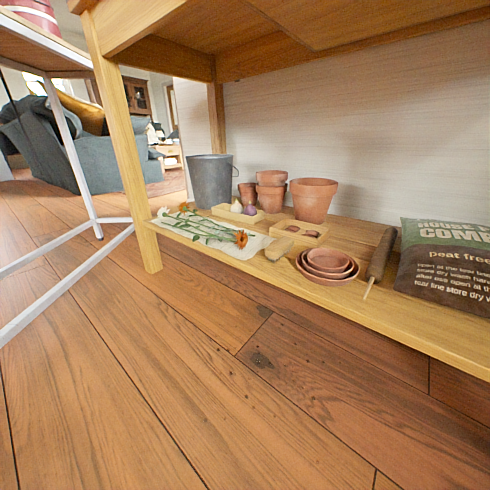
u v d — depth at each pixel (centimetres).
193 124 117.5
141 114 640.8
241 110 95.4
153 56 71.1
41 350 57.3
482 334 31.1
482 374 27.2
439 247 40.1
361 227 68.3
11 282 85.7
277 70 79.9
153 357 54.7
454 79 53.6
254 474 35.2
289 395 45.9
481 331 31.6
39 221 152.0
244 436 39.8
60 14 422.4
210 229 69.1
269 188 75.9
